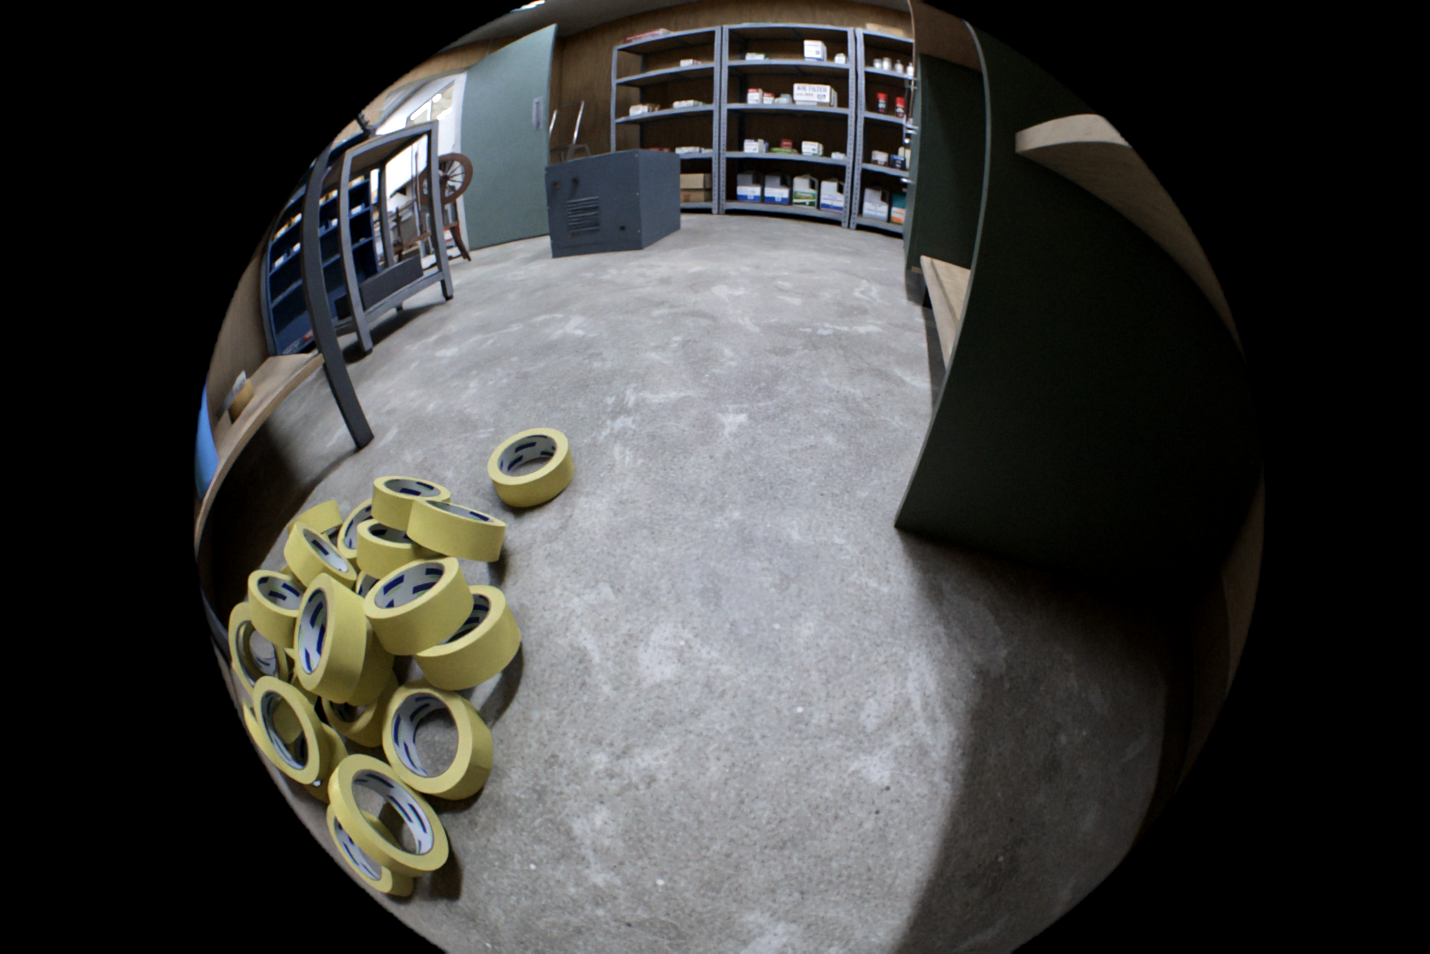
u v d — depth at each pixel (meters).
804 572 0.395
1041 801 0.200
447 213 3.421
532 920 0.141
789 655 0.334
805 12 1.095
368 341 0.900
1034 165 0.146
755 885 0.192
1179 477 0.220
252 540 0.357
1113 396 0.231
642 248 1.467
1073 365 0.238
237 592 0.262
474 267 1.725
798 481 0.485
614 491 0.469
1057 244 0.182
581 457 0.512
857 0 0.739
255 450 0.598
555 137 2.494
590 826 0.221
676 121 2.282
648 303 0.932
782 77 1.763
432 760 0.231
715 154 2.127
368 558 0.282
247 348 0.750
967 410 0.315
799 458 0.514
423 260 3.072
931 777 0.246
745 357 0.709
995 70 0.088
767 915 0.171
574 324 0.851
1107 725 0.232
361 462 0.515
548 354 0.739
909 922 0.146
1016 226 0.192
